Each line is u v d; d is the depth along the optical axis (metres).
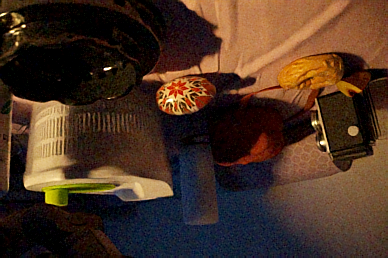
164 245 1.472
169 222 1.461
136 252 1.664
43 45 0.246
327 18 0.321
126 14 0.259
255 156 0.619
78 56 0.355
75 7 0.240
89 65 0.377
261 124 0.594
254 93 0.524
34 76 0.356
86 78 0.393
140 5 0.276
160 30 0.320
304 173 0.763
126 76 0.354
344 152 0.543
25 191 1.436
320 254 0.864
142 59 0.334
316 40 0.375
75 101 0.376
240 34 0.350
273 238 1.002
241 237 1.111
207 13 0.305
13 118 0.573
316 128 0.598
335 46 0.396
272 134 0.596
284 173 0.801
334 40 0.380
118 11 0.254
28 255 1.716
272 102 0.607
